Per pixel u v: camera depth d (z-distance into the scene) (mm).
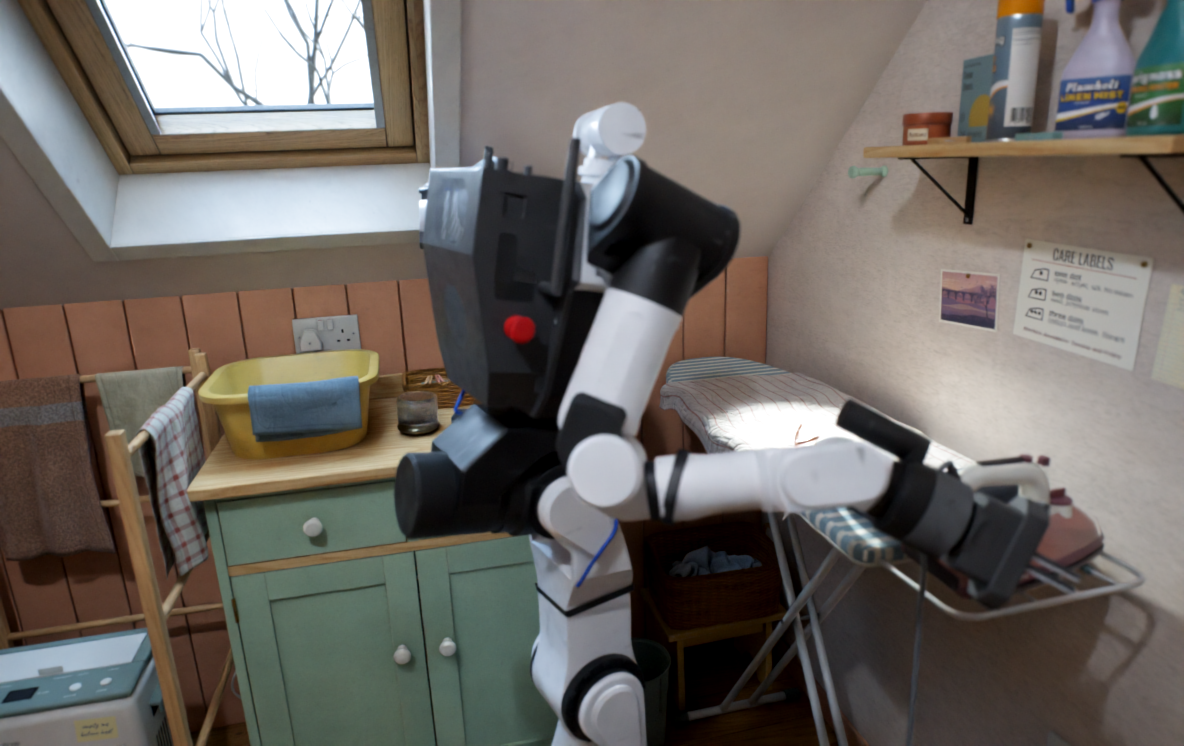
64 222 1405
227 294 1718
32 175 1289
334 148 1654
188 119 1554
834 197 1696
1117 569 1067
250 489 1363
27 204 1358
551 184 886
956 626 1422
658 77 1383
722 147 1595
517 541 1562
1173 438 968
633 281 800
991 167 1229
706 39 1323
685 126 1515
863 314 1629
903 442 786
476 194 853
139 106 1454
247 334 1750
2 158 1255
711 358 1995
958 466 1257
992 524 765
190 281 1654
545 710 1693
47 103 1275
